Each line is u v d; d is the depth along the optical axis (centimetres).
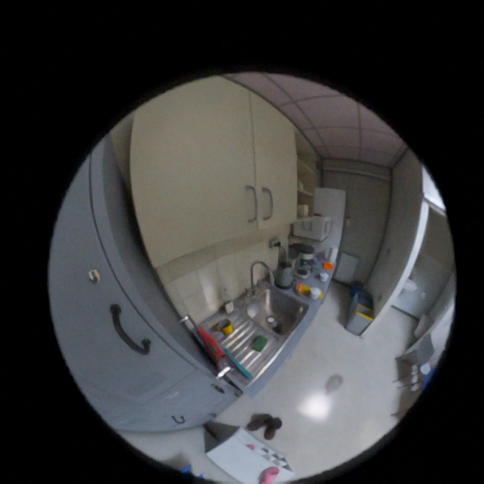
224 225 34.9
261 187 39.2
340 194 108.5
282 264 102.3
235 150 24.7
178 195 21.3
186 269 60.2
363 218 153.4
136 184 12.8
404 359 60.4
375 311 112.6
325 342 140.0
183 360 23.4
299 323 76.1
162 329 17.6
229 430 58.3
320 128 58.0
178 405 25.8
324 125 49.7
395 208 80.6
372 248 163.0
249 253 94.6
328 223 119.8
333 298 212.3
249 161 30.1
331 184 165.0
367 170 97.0
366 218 148.7
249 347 65.2
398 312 138.0
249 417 72.4
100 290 7.8
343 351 121.0
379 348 101.8
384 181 83.7
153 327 16.0
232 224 37.0
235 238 78.6
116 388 8.1
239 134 21.8
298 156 73.5
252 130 23.3
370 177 101.0
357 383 77.1
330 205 126.2
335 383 88.6
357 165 105.2
